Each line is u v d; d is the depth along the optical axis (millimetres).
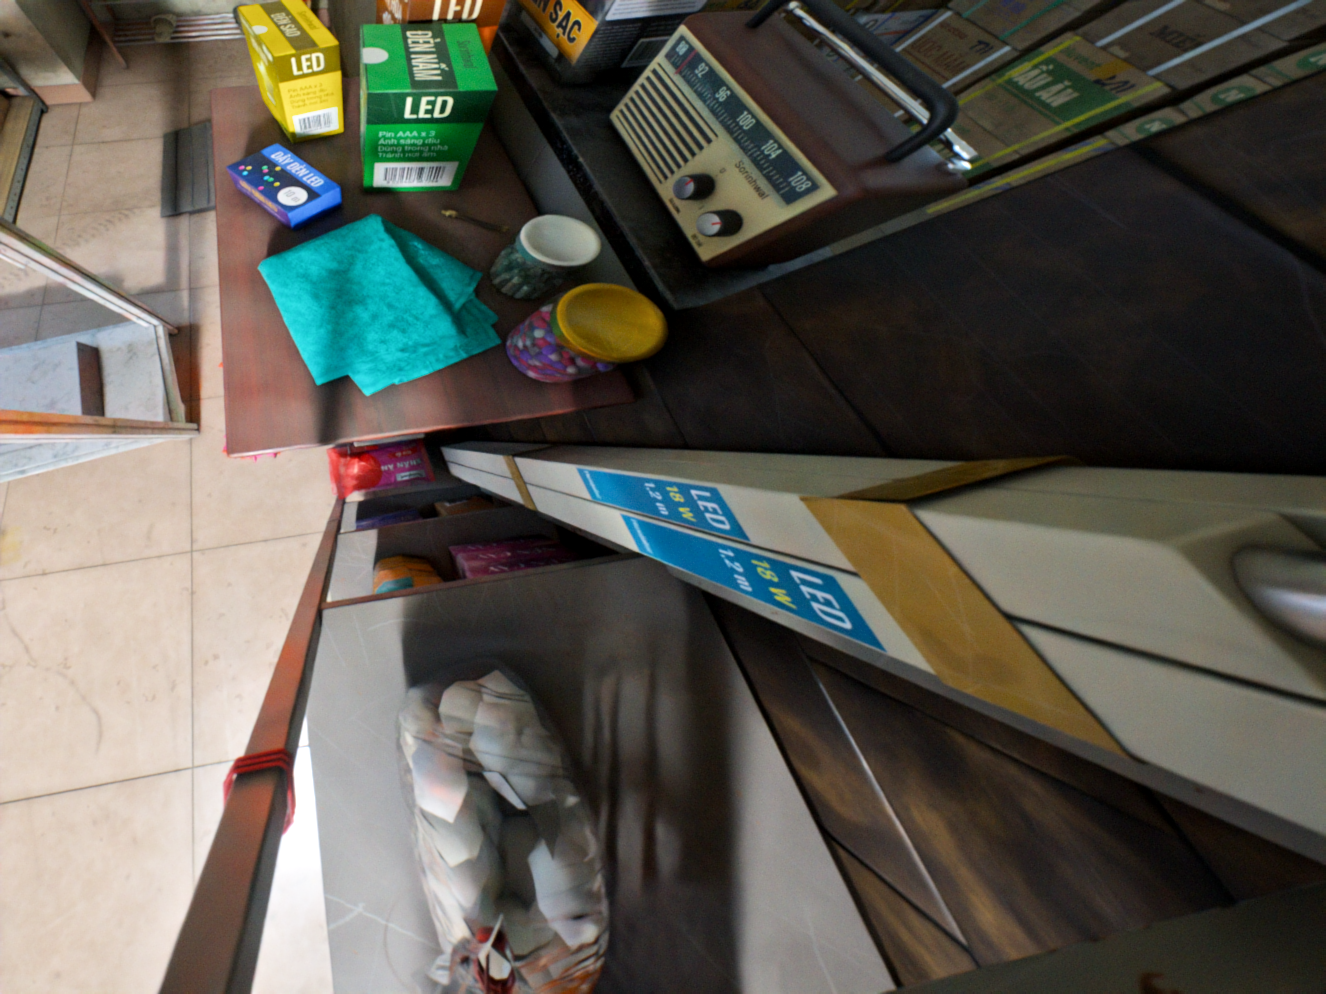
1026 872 207
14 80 1736
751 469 238
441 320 407
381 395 400
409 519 816
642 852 292
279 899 786
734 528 219
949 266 193
